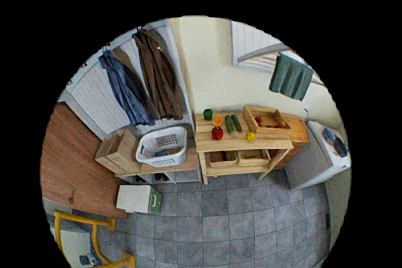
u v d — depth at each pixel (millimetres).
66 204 443
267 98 662
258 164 1034
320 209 882
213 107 834
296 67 153
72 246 703
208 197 1340
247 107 708
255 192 1265
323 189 985
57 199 347
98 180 952
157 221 1293
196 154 1079
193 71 529
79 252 799
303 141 667
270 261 835
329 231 626
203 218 1240
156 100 562
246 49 315
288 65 169
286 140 645
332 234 530
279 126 640
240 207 1224
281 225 1010
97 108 617
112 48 196
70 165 553
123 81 403
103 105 617
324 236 645
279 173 1302
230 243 1061
